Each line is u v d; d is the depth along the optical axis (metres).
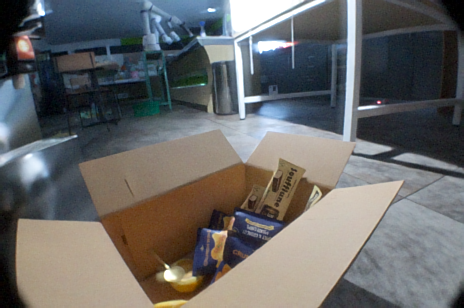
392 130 1.511
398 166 0.913
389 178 0.814
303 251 0.238
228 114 2.763
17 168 0.432
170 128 2.172
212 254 0.414
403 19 1.450
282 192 0.464
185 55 3.749
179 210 0.477
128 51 9.565
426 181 0.762
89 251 0.271
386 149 1.133
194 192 0.495
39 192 0.490
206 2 6.261
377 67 2.645
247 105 3.384
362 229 0.234
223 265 0.322
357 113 1.047
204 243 0.437
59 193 0.553
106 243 0.305
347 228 0.250
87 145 1.751
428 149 1.086
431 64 2.058
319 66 3.538
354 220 0.263
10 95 0.515
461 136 1.275
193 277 0.401
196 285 0.395
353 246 0.209
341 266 0.186
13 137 0.531
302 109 2.812
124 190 0.414
